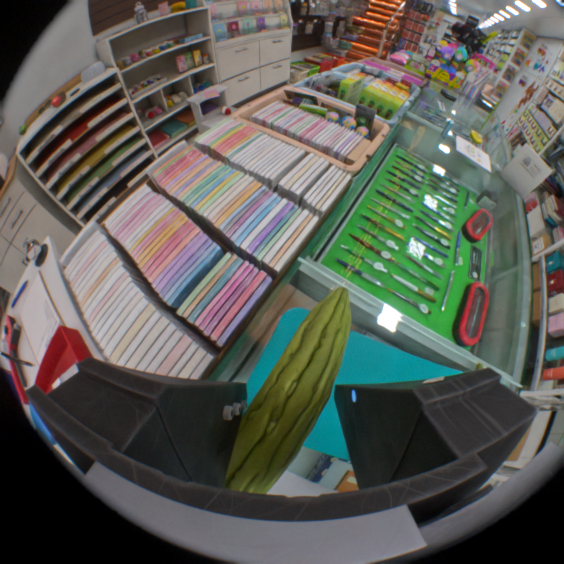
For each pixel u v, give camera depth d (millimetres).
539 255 958
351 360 258
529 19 959
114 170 1168
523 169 469
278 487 131
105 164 1045
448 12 4629
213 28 1222
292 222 363
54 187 754
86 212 1088
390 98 623
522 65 2023
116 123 911
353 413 69
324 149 527
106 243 293
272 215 360
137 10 621
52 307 224
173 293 275
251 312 304
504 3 1061
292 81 2567
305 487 149
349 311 141
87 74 608
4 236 379
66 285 266
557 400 416
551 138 1112
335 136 544
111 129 901
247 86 1970
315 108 601
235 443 69
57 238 846
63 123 593
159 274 285
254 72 1914
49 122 624
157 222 328
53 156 603
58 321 217
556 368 483
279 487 132
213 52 1346
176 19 1056
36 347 165
